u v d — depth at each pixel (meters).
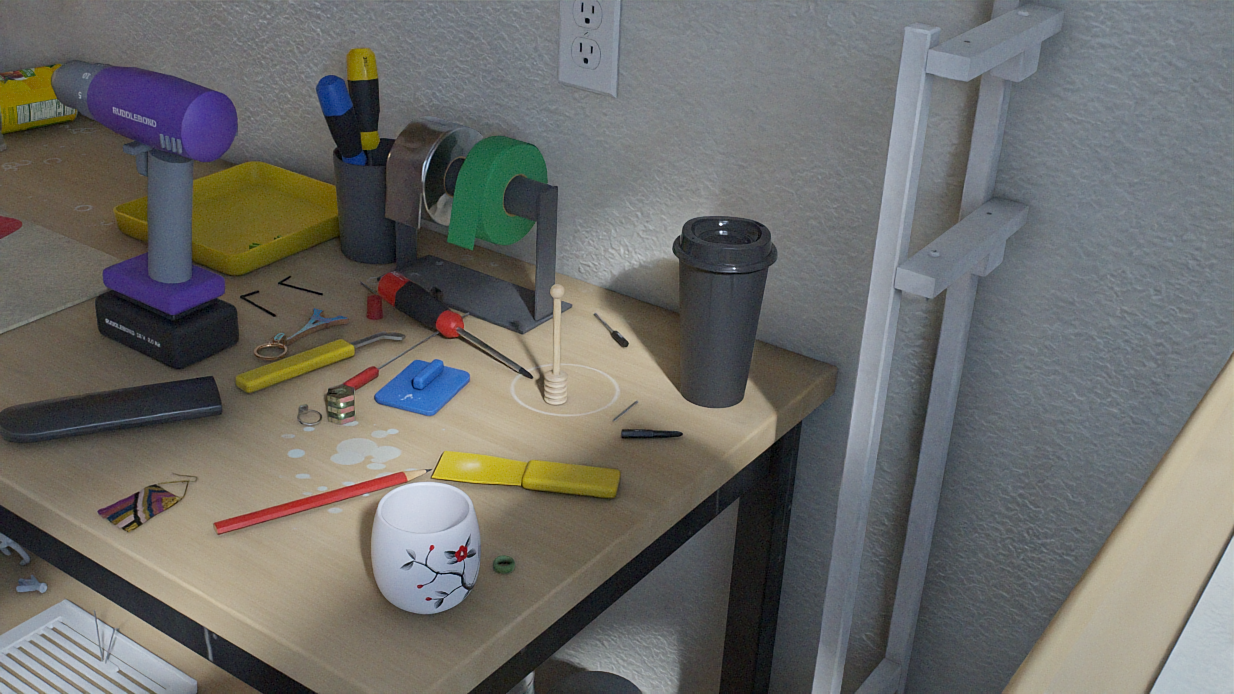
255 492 1.084
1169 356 1.132
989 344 1.222
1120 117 1.088
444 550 0.923
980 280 1.206
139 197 1.613
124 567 1.018
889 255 1.014
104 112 1.188
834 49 1.210
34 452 1.118
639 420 1.212
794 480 1.367
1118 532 0.138
